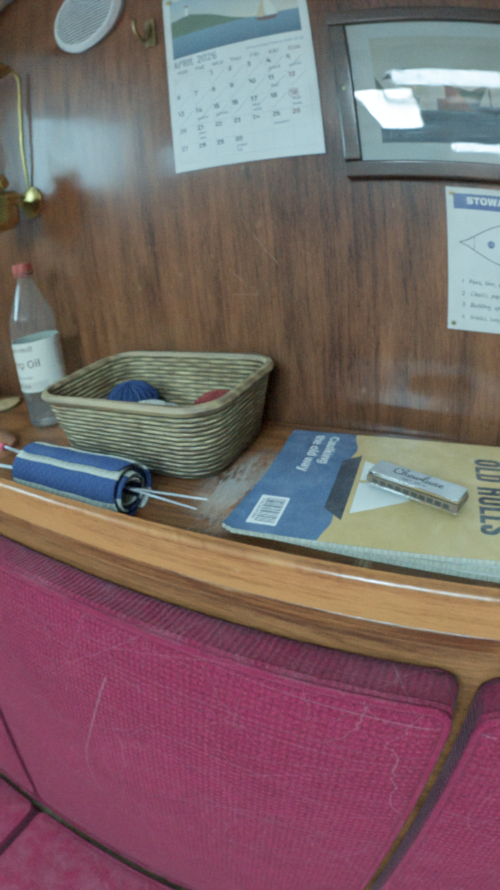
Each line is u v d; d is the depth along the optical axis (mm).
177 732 367
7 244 758
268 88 462
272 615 377
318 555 402
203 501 498
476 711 278
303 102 455
